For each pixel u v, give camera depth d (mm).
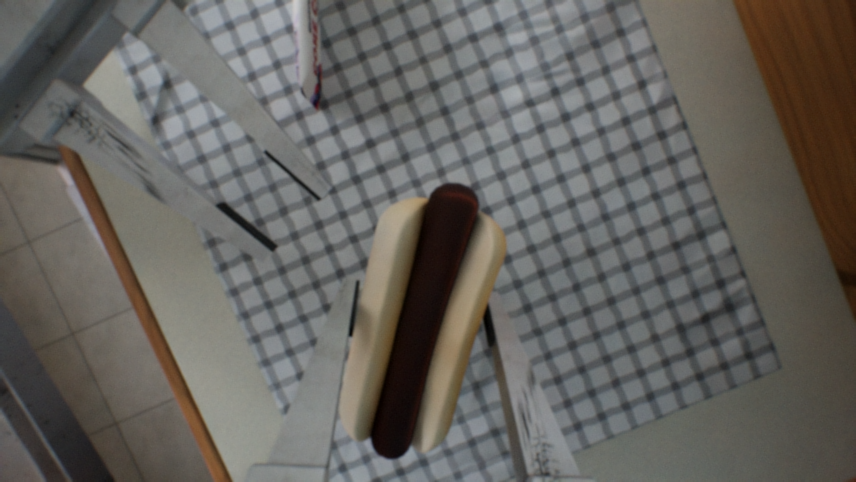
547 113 320
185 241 330
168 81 322
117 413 1227
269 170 325
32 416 343
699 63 318
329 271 329
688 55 317
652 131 320
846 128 274
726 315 328
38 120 159
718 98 319
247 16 319
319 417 146
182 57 163
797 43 281
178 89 322
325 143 324
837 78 267
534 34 317
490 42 318
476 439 336
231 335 334
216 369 336
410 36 318
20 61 147
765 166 322
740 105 319
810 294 327
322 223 327
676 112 319
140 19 156
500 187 324
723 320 328
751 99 319
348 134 323
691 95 319
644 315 328
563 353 331
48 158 1021
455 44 318
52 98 158
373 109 322
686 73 318
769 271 326
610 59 317
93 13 155
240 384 336
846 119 272
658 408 333
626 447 336
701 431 334
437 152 323
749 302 327
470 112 321
